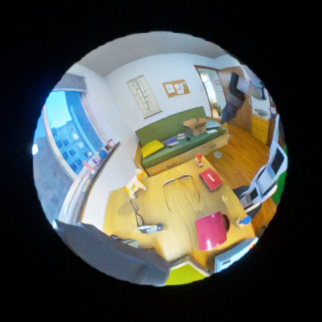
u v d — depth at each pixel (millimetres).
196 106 1482
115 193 427
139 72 874
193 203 230
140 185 334
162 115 1560
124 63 579
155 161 1225
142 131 1534
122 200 362
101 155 567
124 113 1396
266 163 366
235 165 849
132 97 1225
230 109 189
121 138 1055
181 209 231
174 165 1336
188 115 1441
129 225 232
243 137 1104
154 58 637
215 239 65
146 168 1309
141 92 1188
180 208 236
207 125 1185
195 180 300
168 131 1574
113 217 280
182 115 1439
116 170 698
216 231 81
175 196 283
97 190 384
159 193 324
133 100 1269
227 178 803
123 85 1005
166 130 1562
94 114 638
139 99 1276
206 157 1284
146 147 1341
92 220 218
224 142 1216
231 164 909
